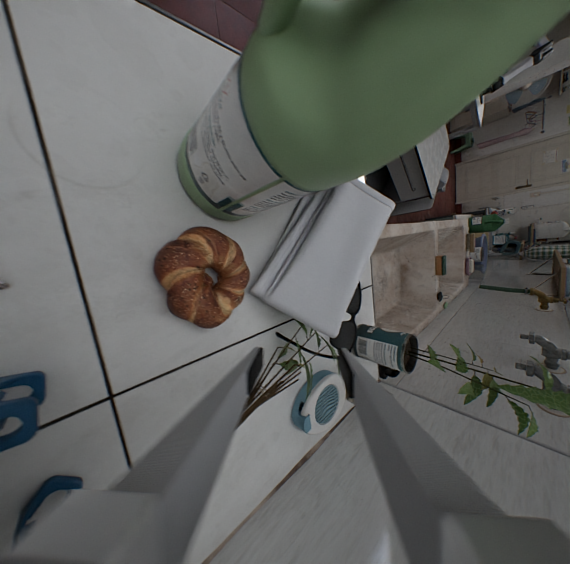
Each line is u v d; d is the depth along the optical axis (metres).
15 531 0.160
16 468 0.172
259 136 0.136
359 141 0.115
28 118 0.171
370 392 0.079
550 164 3.694
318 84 0.112
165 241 0.236
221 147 0.166
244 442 0.309
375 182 1.193
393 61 0.093
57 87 0.181
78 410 0.195
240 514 0.308
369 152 0.122
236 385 0.086
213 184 0.203
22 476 0.174
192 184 0.225
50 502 0.185
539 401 0.268
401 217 2.888
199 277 0.229
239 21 1.289
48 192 0.179
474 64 0.086
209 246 0.234
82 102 0.191
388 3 0.097
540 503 0.292
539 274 1.639
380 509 0.307
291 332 0.363
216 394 0.078
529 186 3.908
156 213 0.230
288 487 0.350
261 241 0.318
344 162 0.130
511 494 0.305
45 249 0.179
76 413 0.195
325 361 0.425
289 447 0.368
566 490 0.302
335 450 0.401
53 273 0.182
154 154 0.227
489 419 0.502
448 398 0.578
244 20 1.311
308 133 0.122
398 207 1.241
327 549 0.274
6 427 0.168
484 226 1.776
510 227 3.533
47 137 0.178
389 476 0.058
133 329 0.220
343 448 0.403
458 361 0.371
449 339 0.874
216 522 0.285
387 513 0.302
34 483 0.179
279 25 0.110
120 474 0.216
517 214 3.449
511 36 0.080
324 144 0.123
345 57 0.106
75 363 0.193
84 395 0.197
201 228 0.237
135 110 0.216
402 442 0.054
